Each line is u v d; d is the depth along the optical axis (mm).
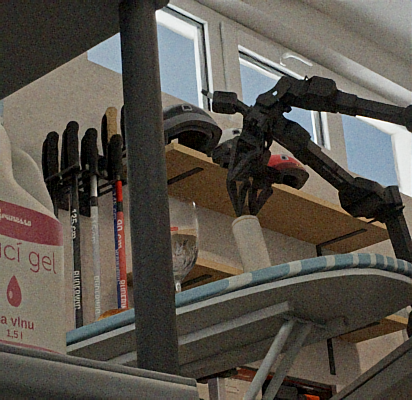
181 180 3418
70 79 3353
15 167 937
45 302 872
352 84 4752
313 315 2014
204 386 3367
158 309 873
